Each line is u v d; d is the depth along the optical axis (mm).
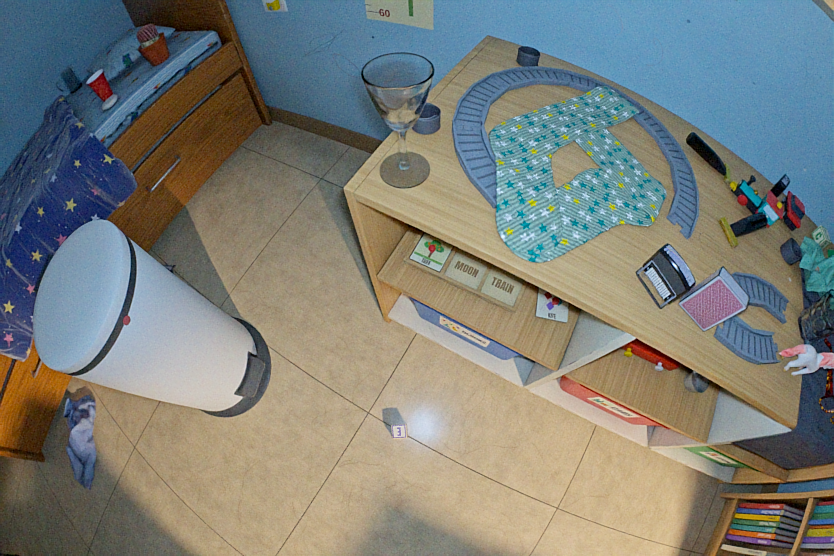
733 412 469
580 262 410
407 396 921
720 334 341
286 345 995
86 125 775
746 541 436
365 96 1055
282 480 824
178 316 606
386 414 901
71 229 746
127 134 830
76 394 914
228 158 1357
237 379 850
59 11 692
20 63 655
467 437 864
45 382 779
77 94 937
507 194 442
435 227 440
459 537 743
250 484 816
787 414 280
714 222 430
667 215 433
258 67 1162
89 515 704
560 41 588
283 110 1337
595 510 737
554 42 598
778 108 353
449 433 872
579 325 622
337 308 1040
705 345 349
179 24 1018
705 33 369
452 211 450
